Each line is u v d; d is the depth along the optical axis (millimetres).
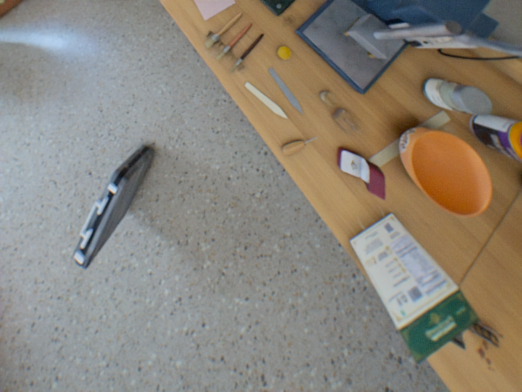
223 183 1117
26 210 1203
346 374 821
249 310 925
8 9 1807
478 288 341
